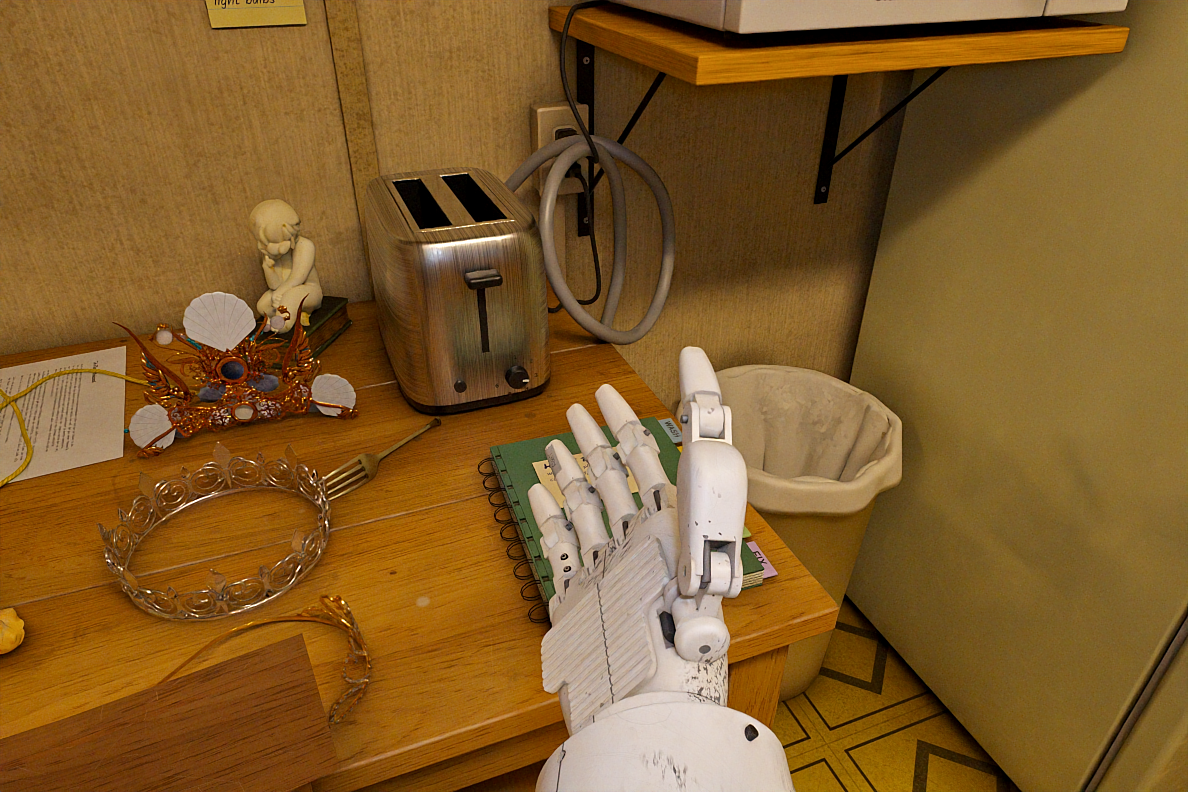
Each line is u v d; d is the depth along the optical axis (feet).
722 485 0.820
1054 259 3.266
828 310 4.640
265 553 2.161
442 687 1.793
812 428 4.527
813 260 4.408
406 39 3.096
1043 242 3.299
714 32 2.585
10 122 2.770
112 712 1.171
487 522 2.270
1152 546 3.107
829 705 4.611
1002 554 3.843
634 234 3.908
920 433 4.218
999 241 3.504
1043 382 3.432
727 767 0.717
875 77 3.958
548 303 3.506
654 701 0.800
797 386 4.466
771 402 4.521
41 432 2.646
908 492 4.401
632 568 0.969
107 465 2.496
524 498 2.265
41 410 2.760
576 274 3.902
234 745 1.266
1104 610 3.368
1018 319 3.490
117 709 1.175
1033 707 3.848
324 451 2.561
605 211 3.787
